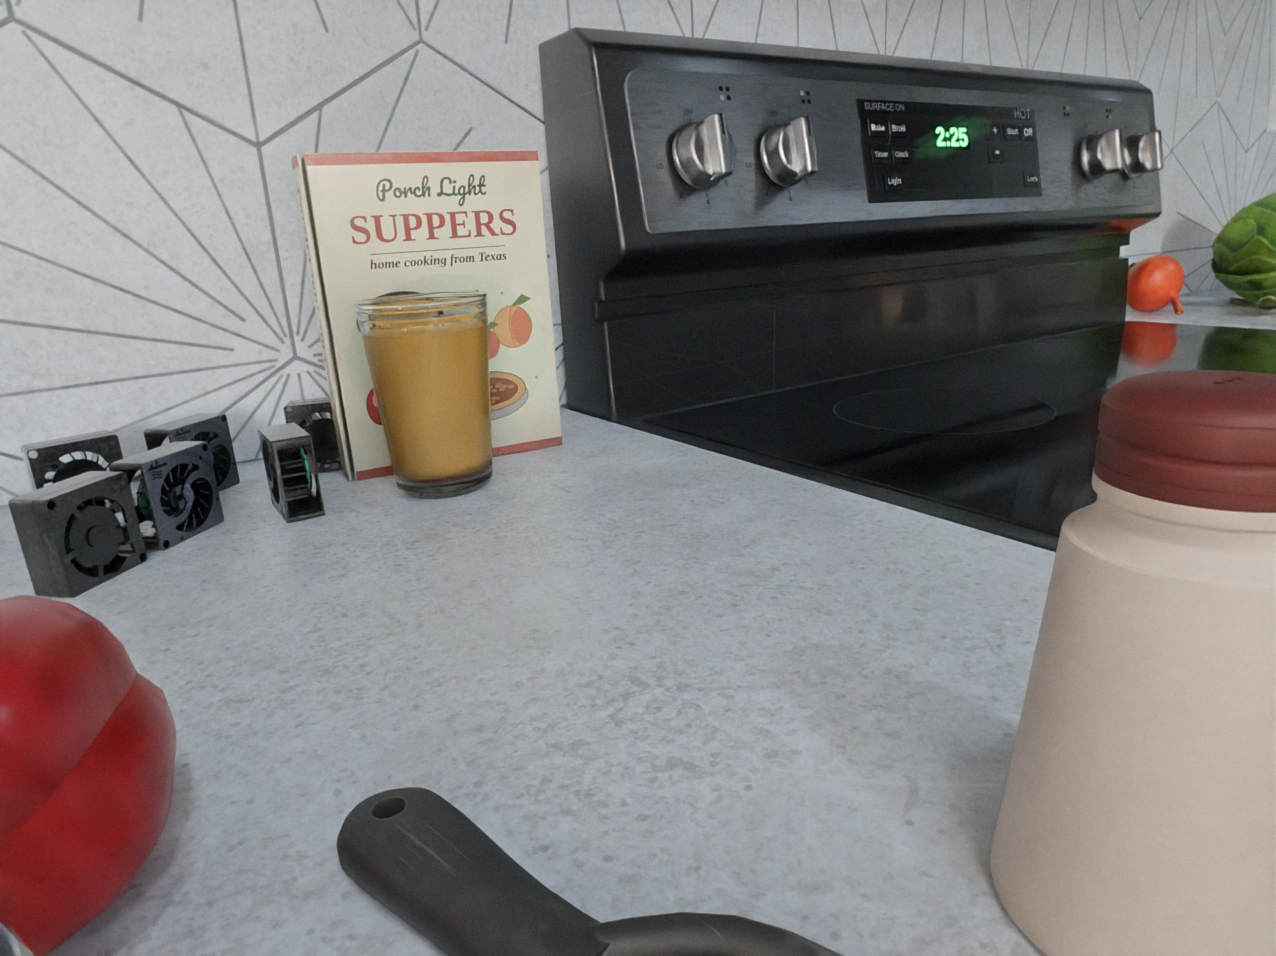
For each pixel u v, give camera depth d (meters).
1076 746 0.151
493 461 0.546
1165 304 1.077
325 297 0.506
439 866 0.177
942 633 0.290
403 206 0.490
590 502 0.452
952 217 0.775
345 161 0.469
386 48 0.574
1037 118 0.836
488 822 0.210
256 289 0.562
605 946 0.158
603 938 0.160
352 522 0.442
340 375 0.497
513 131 0.637
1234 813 0.136
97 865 0.160
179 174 0.523
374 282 0.493
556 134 0.627
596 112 0.577
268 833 0.210
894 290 0.799
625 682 0.271
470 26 0.602
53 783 0.155
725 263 0.674
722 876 0.188
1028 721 0.166
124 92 0.498
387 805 0.199
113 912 0.186
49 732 0.153
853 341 0.780
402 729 0.252
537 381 0.556
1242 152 1.284
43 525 0.352
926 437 0.543
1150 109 0.956
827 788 0.215
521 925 0.162
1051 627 0.158
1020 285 0.907
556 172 0.639
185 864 0.200
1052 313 0.950
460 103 0.610
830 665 0.274
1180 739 0.137
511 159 0.512
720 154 0.584
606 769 0.228
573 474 0.506
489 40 0.612
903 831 0.198
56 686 0.159
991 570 0.338
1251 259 1.031
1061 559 0.156
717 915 0.164
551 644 0.299
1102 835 0.148
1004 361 0.796
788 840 0.197
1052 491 0.427
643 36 0.603
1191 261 1.266
